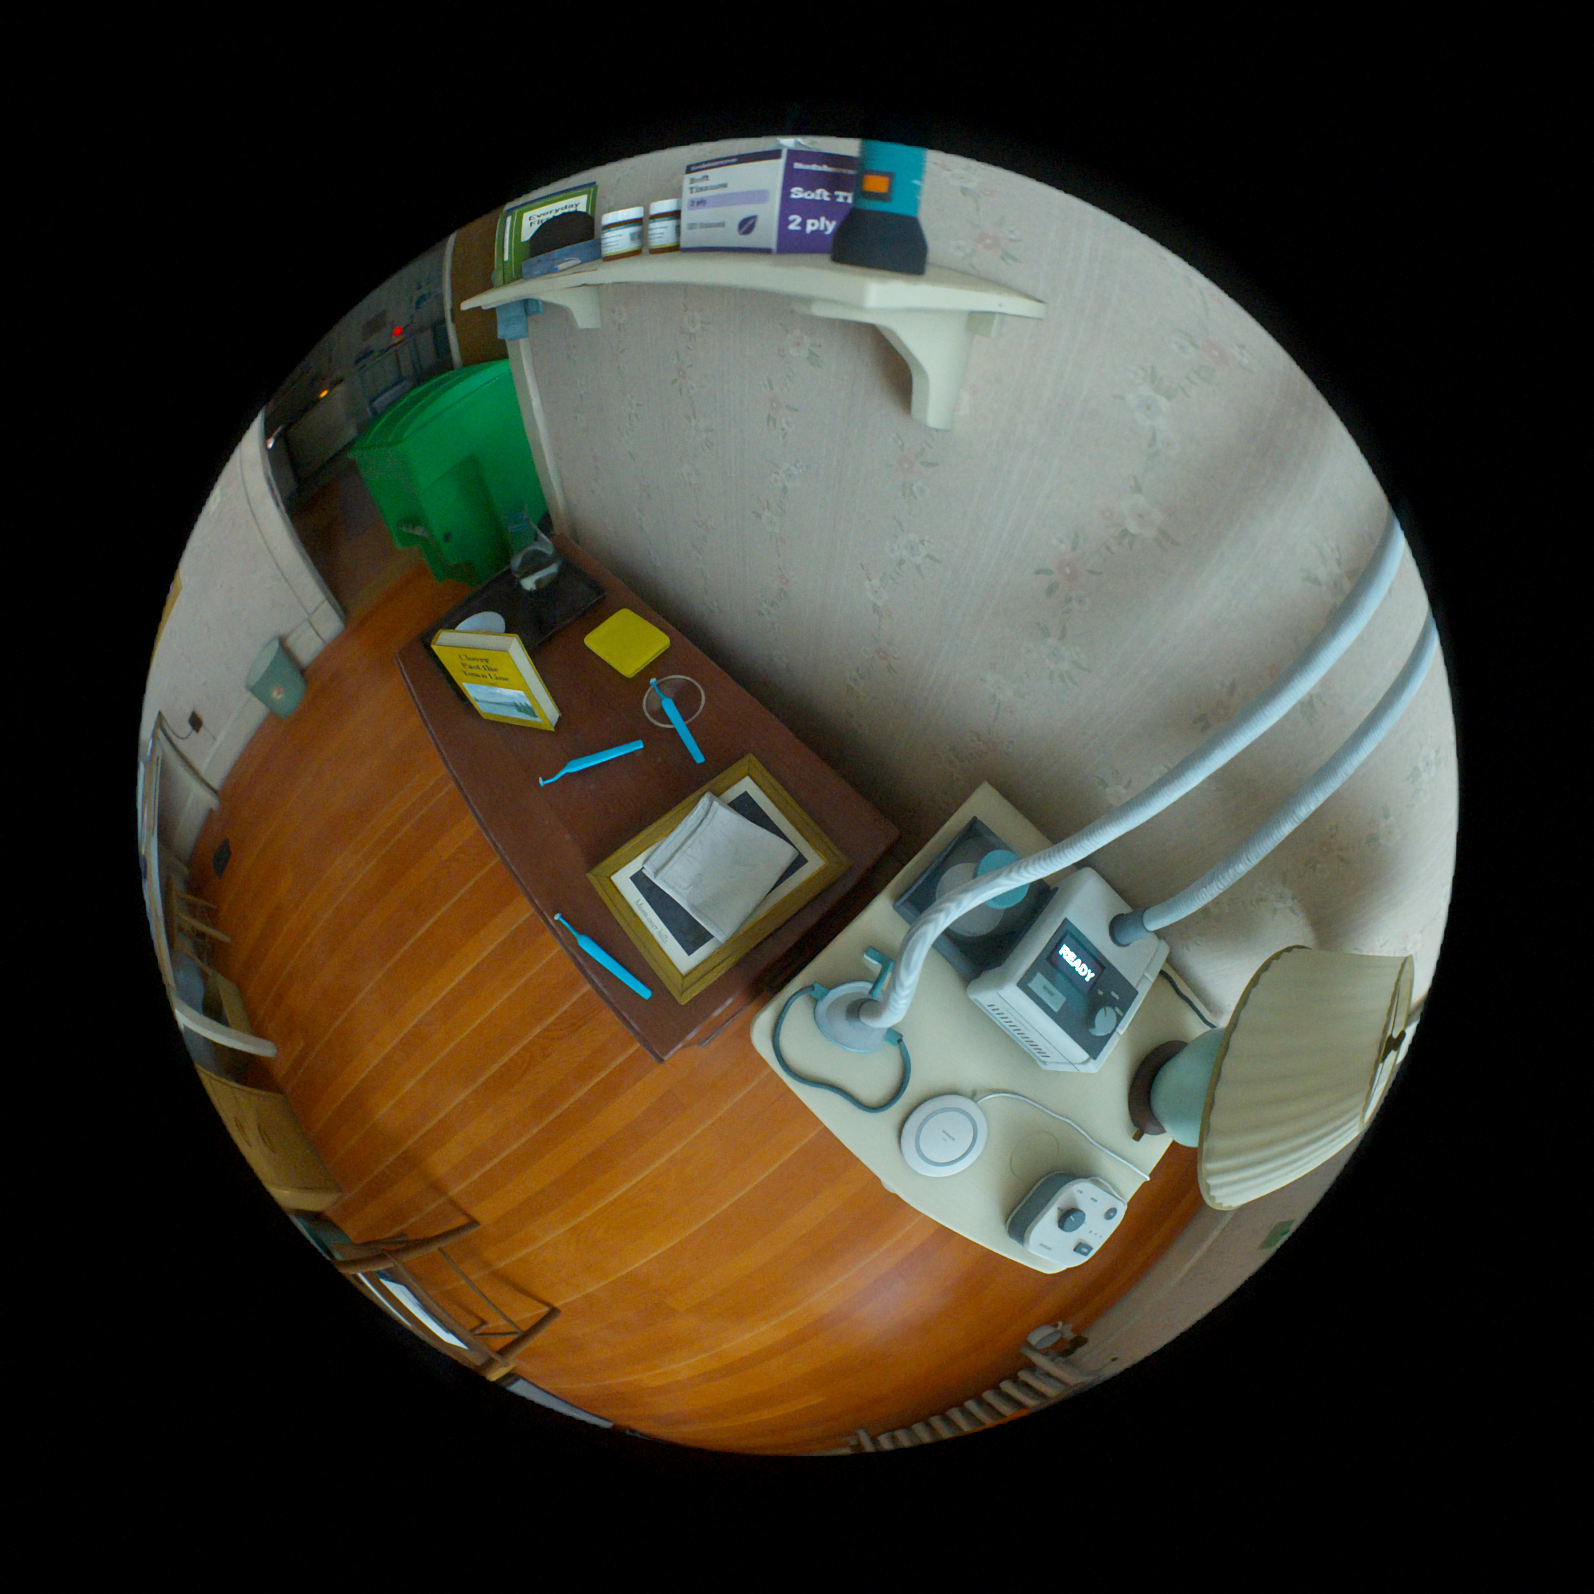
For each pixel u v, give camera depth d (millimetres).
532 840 700
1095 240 103
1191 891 336
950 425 352
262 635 1100
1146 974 419
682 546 842
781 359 408
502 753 753
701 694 811
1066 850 390
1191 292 84
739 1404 549
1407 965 130
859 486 483
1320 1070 169
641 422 650
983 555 436
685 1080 1016
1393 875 195
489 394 946
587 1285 750
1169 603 318
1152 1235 795
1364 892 242
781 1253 850
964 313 237
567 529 1146
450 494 1092
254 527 730
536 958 1096
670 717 773
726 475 619
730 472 609
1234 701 316
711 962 626
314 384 1464
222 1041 507
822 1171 946
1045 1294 754
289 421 1591
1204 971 515
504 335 532
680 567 902
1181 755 396
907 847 980
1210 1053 359
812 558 624
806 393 428
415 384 2962
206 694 886
